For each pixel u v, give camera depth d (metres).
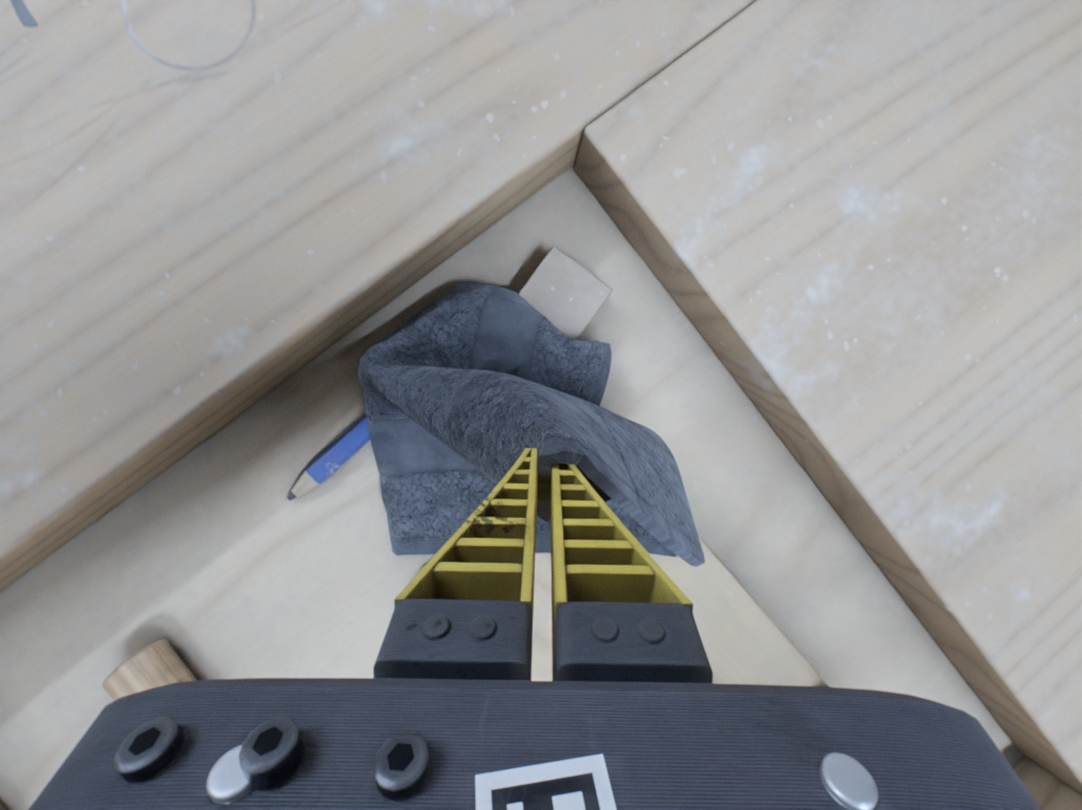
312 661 0.287
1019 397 0.277
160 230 0.242
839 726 0.059
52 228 0.239
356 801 0.051
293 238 0.247
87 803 0.052
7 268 0.237
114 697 0.255
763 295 0.266
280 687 0.063
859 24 0.274
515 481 0.134
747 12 0.269
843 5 0.273
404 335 0.268
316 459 0.284
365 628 0.290
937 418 0.272
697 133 0.265
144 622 0.280
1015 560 0.274
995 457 0.275
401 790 0.050
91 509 0.257
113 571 0.279
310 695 0.062
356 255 0.250
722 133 0.266
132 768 0.052
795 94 0.270
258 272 0.246
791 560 0.311
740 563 0.308
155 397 0.241
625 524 0.250
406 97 0.253
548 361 0.267
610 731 0.058
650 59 0.264
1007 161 0.279
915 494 0.271
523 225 0.302
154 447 0.244
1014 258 0.278
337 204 0.249
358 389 0.292
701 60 0.266
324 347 0.282
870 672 0.313
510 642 0.077
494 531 0.110
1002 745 0.319
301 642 0.287
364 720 0.059
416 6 0.255
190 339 0.242
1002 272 0.277
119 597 0.279
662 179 0.263
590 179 0.292
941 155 0.276
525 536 0.104
